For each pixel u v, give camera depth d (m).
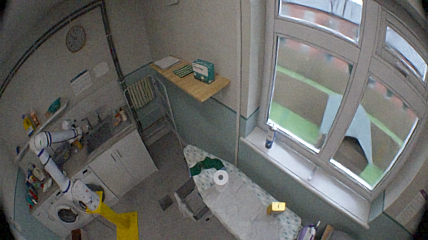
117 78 1.745
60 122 1.199
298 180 0.802
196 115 1.616
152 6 1.353
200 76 0.962
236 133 1.146
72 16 0.936
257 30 0.723
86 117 1.467
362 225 0.407
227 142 1.347
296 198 0.907
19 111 0.534
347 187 0.647
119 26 1.490
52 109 1.063
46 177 0.895
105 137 1.736
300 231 0.689
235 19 0.717
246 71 0.828
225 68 0.953
